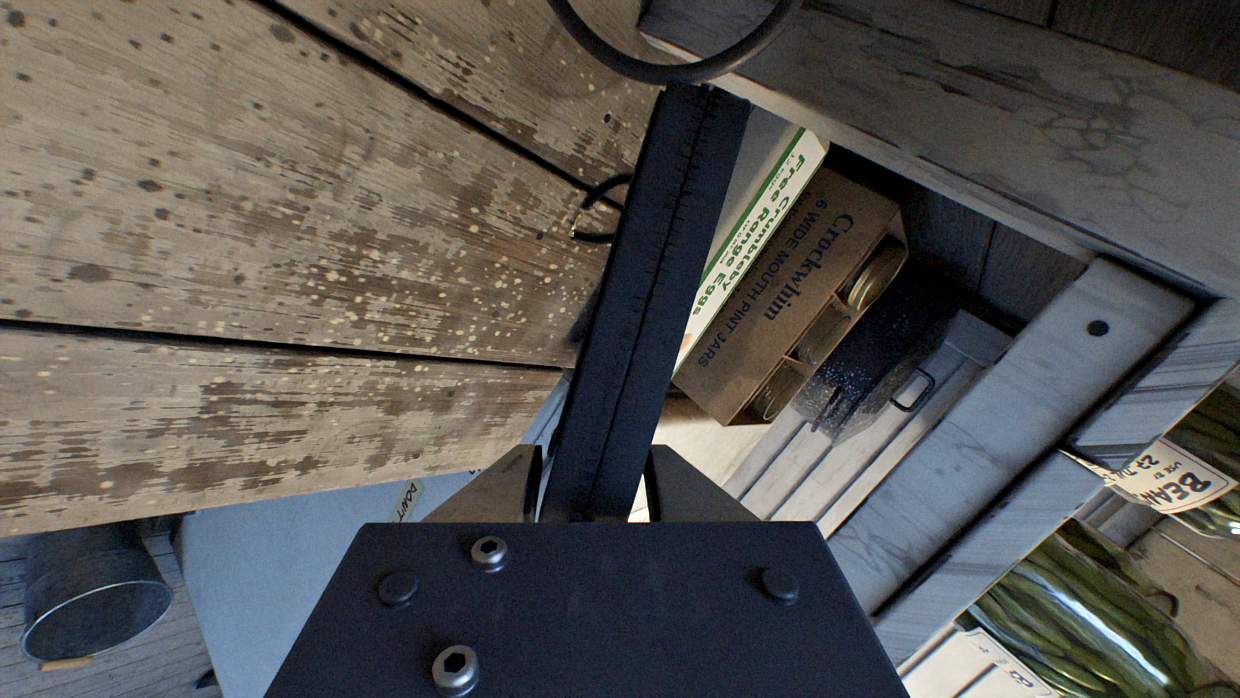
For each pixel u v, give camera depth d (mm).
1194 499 293
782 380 753
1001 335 897
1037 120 213
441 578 85
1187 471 289
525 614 80
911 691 1005
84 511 283
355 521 848
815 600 83
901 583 239
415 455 447
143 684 1695
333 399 349
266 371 303
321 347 325
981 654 951
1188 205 188
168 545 1417
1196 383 186
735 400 588
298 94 229
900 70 241
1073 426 210
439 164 295
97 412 256
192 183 224
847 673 72
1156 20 218
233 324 273
